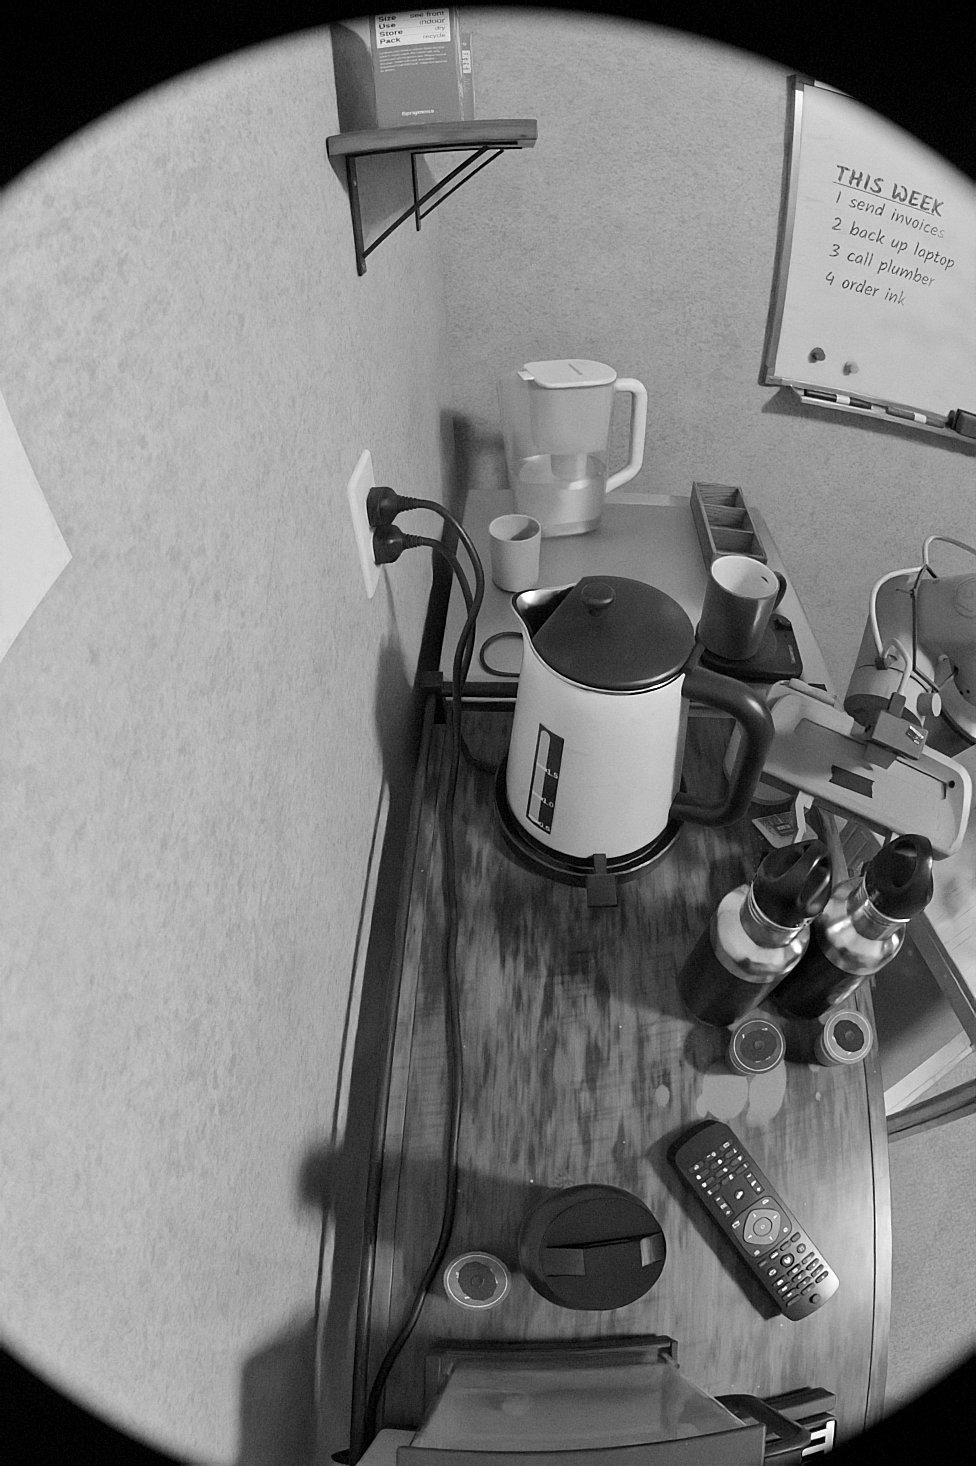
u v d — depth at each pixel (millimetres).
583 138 658
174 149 158
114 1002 202
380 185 457
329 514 446
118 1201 179
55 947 171
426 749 624
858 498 1130
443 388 958
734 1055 447
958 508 1094
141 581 220
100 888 199
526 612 501
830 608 1363
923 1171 1036
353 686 538
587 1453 154
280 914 378
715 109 580
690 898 569
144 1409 143
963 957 639
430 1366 300
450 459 1083
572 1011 514
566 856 568
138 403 196
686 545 920
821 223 699
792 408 1004
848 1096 447
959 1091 646
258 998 338
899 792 465
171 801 252
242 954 320
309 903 432
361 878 574
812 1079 461
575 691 442
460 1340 353
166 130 147
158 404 210
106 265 151
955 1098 651
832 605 1356
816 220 697
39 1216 134
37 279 121
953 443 980
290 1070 379
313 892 441
